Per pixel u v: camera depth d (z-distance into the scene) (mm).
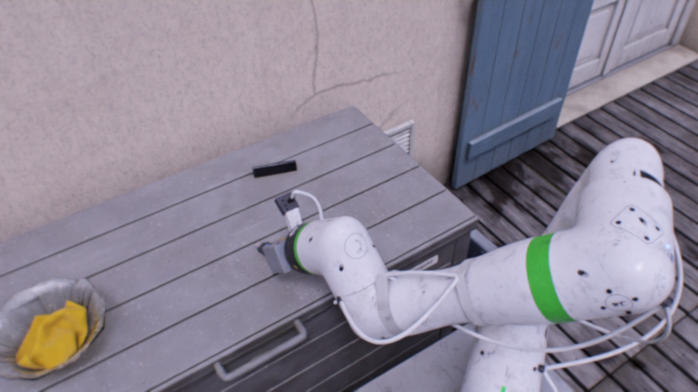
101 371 1087
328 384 1498
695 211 2243
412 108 1990
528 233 2163
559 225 937
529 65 2098
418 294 893
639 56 3050
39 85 1236
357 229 951
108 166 1449
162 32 1320
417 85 1933
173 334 1145
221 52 1438
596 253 702
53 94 1264
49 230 1349
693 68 3006
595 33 2684
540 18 1967
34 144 1307
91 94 1313
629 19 2765
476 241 1877
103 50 1268
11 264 1276
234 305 1194
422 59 1870
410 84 1910
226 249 1305
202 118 1523
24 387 1064
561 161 2462
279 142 1584
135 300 1204
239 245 1313
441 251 1411
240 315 1176
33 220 1420
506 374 987
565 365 1012
